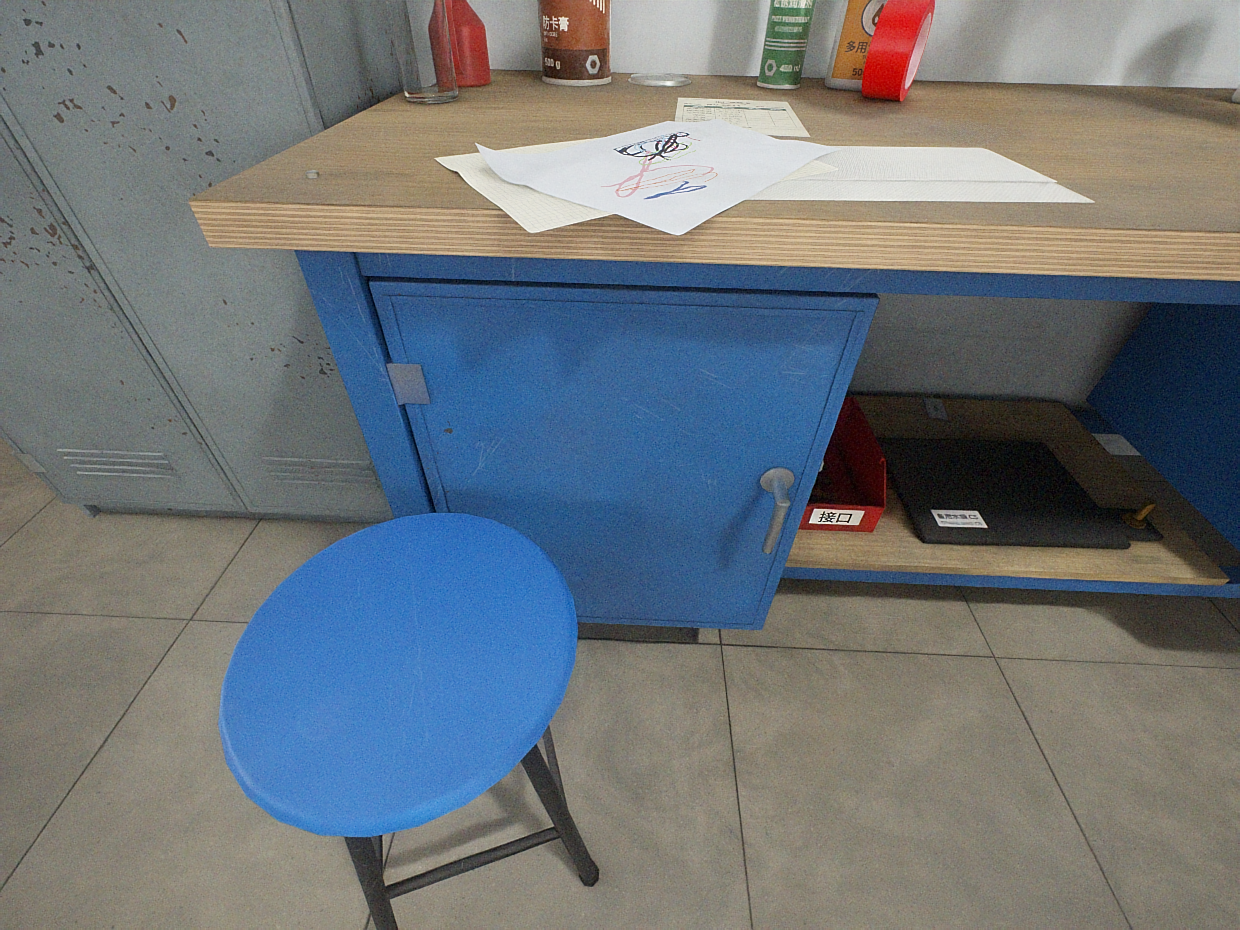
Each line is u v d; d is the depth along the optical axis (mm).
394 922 648
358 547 570
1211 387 961
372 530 587
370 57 792
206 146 694
